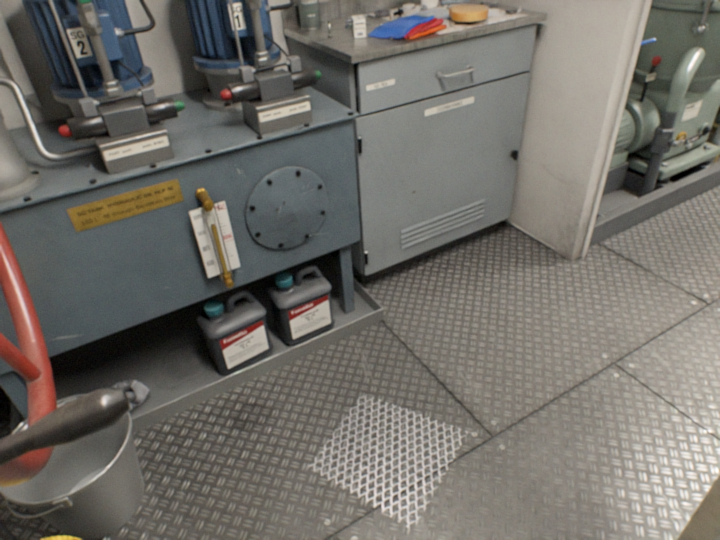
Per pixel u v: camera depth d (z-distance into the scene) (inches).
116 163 46.04
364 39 60.08
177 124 55.54
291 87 52.22
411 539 46.99
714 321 67.04
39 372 22.78
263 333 63.52
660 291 72.29
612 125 66.93
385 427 56.63
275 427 57.55
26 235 44.64
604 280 74.87
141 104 46.25
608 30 60.83
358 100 59.06
